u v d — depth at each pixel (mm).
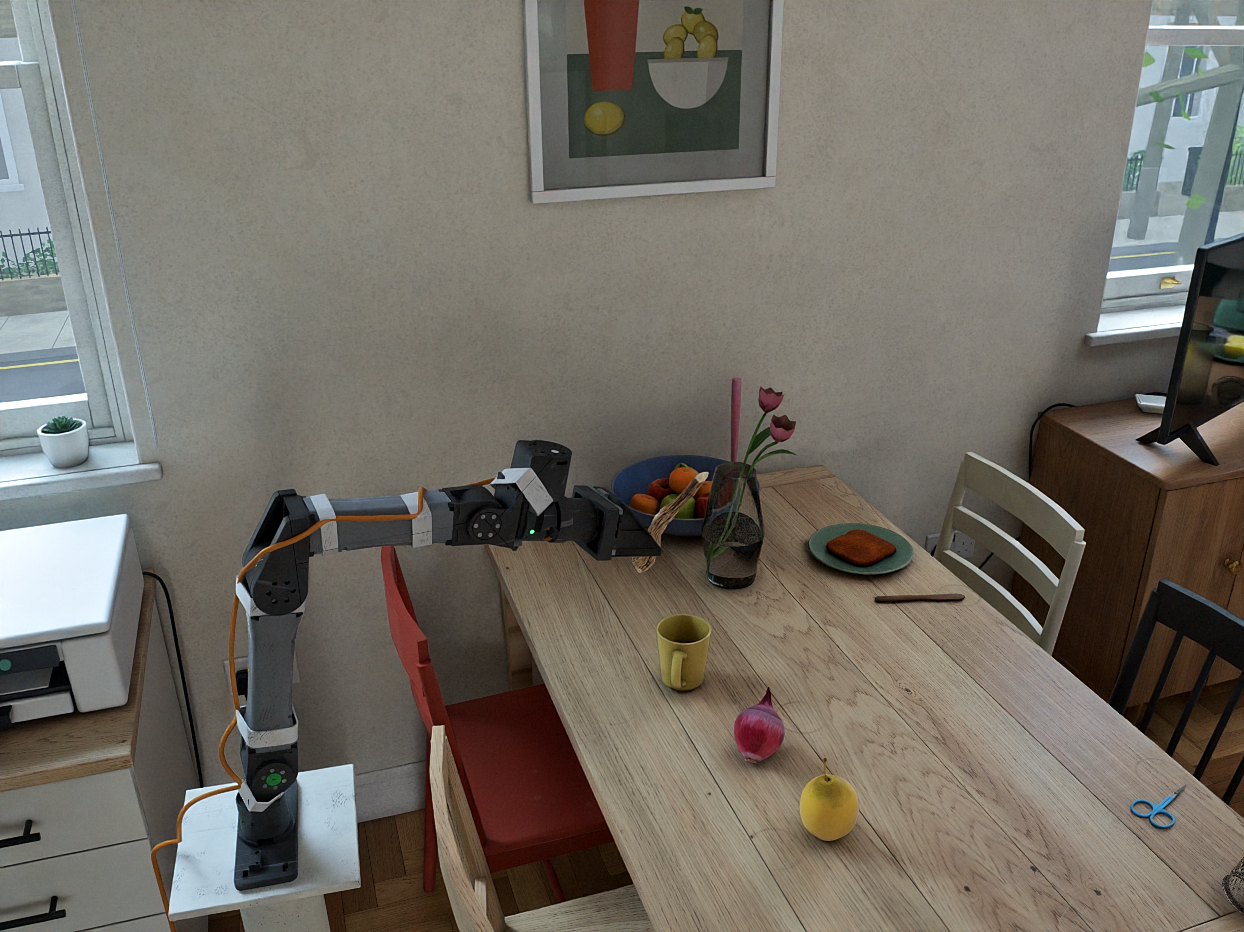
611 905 1660
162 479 2013
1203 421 2384
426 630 2327
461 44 1875
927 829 1399
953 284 2403
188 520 2061
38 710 1601
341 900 2247
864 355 2403
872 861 1349
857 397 2442
